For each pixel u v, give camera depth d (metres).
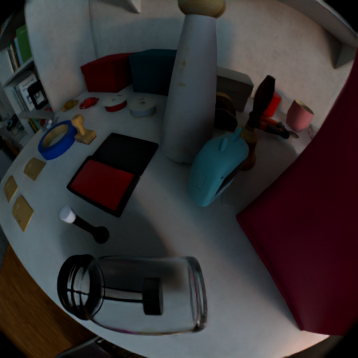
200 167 0.136
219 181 0.133
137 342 0.093
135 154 0.246
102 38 0.368
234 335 0.099
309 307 0.071
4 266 0.468
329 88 0.230
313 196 0.074
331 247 0.057
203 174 0.136
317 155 0.063
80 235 0.167
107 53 0.436
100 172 0.210
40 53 0.193
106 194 0.190
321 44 0.129
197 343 0.096
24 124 0.638
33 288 0.496
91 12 0.241
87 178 0.203
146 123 0.300
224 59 0.365
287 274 0.113
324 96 0.267
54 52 0.244
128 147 0.255
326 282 0.057
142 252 0.165
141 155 0.245
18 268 0.534
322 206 0.066
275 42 0.233
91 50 0.395
